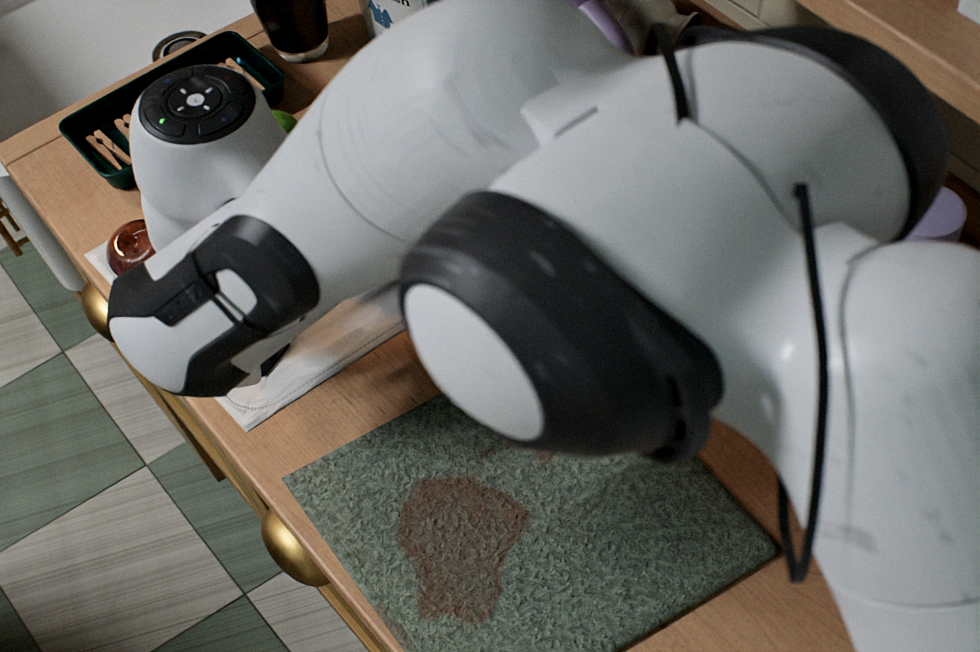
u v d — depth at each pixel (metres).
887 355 0.393
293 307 0.630
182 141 0.763
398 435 1.060
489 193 0.438
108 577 1.982
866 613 0.445
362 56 0.544
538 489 1.023
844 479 0.413
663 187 0.428
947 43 0.635
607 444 0.435
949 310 0.394
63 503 2.065
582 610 0.961
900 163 0.471
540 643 0.948
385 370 1.103
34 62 1.742
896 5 0.653
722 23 1.247
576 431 0.429
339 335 1.127
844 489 0.415
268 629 1.914
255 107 0.779
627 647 0.946
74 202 1.244
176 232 0.864
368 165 0.536
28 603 1.965
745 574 0.971
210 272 0.649
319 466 1.049
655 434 0.433
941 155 0.485
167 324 0.723
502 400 0.431
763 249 0.431
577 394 0.416
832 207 0.450
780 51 0.482
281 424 1.081
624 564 0.980
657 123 0.446
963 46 0.633
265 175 0.618
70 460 2.111
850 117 0.460
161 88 0.782
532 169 0.447
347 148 0.545
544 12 0.500
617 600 0.963
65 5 1.807
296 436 1.073
